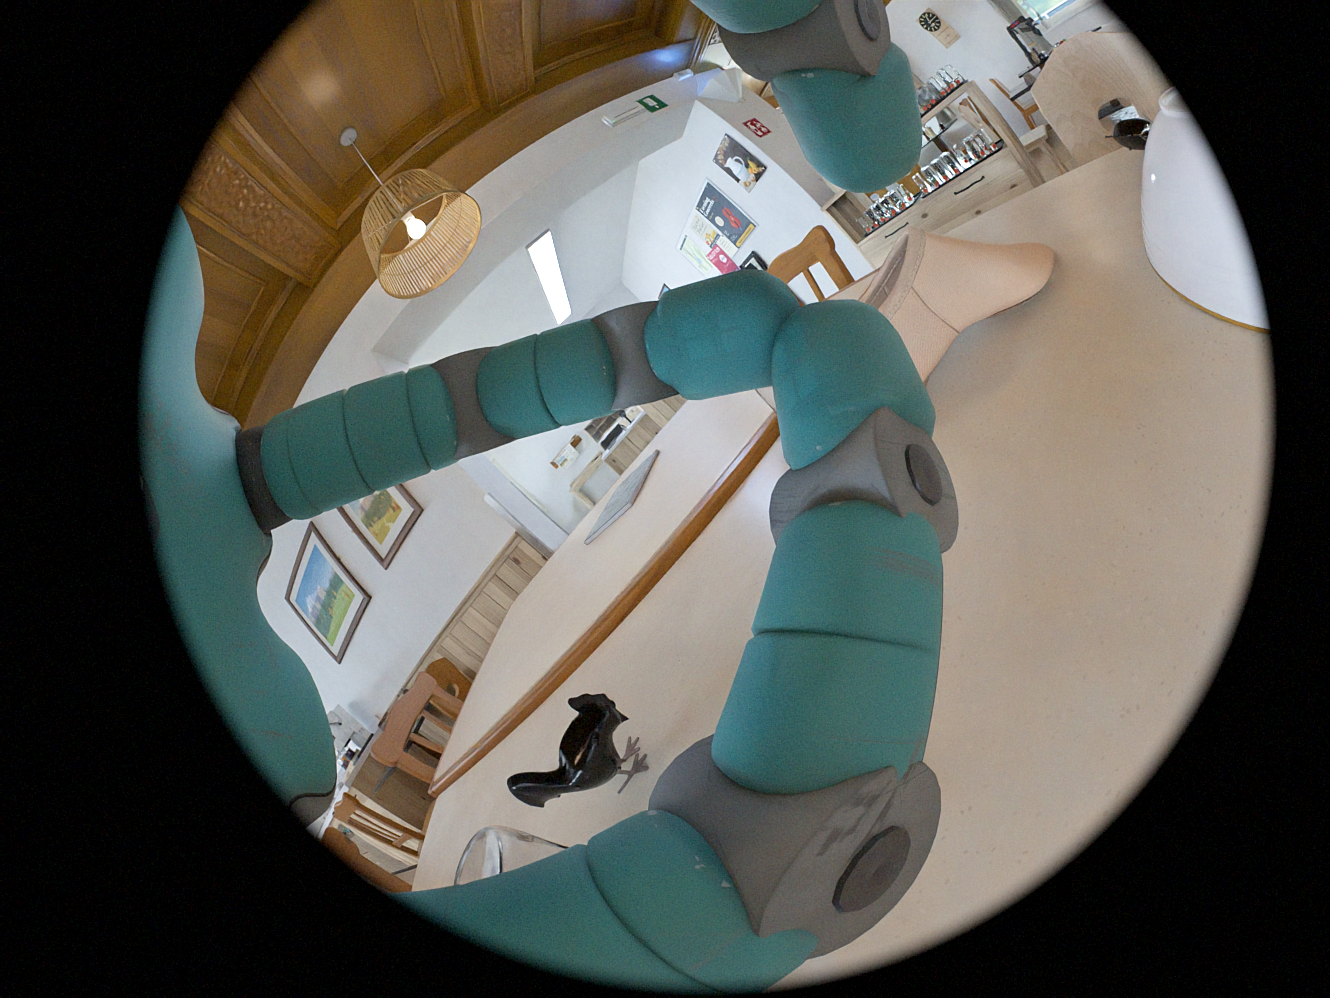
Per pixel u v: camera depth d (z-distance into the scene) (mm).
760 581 207
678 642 216
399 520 1246
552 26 952
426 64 634
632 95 1707
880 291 215
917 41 1855
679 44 1466
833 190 1955
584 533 812
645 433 3836
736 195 2576
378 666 1067
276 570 828
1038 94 216
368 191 940
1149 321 61
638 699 188
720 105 1901
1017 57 1141
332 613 989
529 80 1125
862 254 2128
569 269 3834
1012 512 100
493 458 5249
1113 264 91
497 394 59
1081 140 205
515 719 265
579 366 62
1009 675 58
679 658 200
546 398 62
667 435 920
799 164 2057
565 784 106
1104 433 74
